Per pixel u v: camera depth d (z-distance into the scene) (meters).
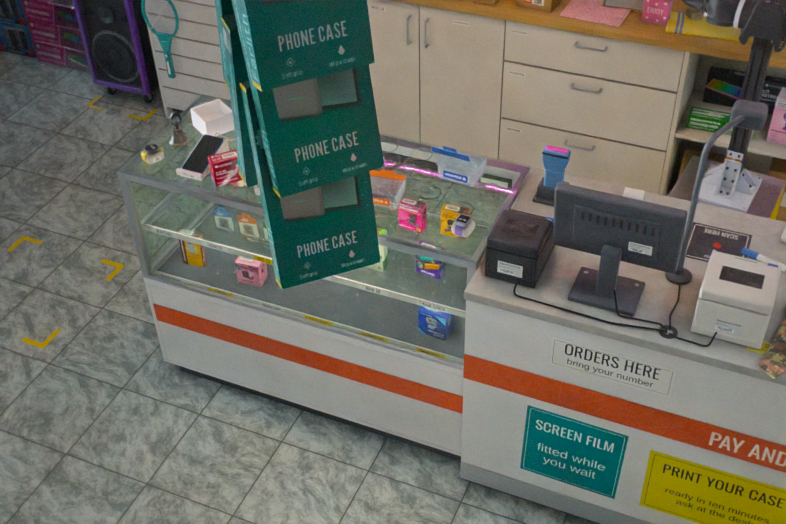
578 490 3.079
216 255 3.516
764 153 3.969
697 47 3.783
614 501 3.042
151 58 5.105
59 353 3.864
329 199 0.809
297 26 0.696
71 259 4.297
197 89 4.945
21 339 3.927
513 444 3.068
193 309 3.438
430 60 4.318
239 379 3.587
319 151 0.765
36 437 3.546
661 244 2.529
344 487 3.354
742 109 2.539
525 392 2.895
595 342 2.668
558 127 4.267
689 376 2.609
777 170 4.084
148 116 5.169
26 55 5.684
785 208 4.163
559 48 4.035
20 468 3.442
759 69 3.459
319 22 0.701
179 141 3.232
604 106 4.116
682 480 2.863
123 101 5.289
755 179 3.829
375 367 3.235
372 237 0.839
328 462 3.435
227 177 3.057
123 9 4.899
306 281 0.833
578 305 2.669
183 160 4.856
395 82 4.465
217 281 3.410
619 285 2.706
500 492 3.326
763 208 3.706
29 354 3.863
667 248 2.532
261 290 3.370
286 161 0.757
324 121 0.757
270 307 3.284
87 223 4.489
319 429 3.548
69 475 3.415
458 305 3.295
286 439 3.516
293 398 3.525
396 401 3.301
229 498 3.329
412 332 3.202
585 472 3.012
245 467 3.426
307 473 3.401
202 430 3.555
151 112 5.198
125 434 3.548
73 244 4.376
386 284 3.381
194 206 4.570
